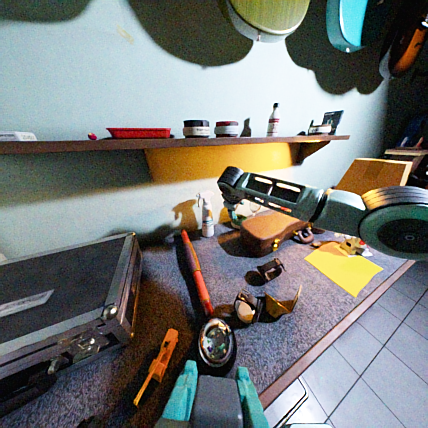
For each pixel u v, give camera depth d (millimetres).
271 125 534
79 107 369
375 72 786
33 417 234
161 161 509
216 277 464
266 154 701
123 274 333
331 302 387
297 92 628
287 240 622
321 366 780
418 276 1261
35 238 446
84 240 510
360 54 688
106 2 320
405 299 1087
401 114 1109
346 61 671
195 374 167
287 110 645
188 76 439
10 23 282
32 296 286
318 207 241
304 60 579
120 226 544
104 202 486
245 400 136
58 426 226
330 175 1040
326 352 830
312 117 727
